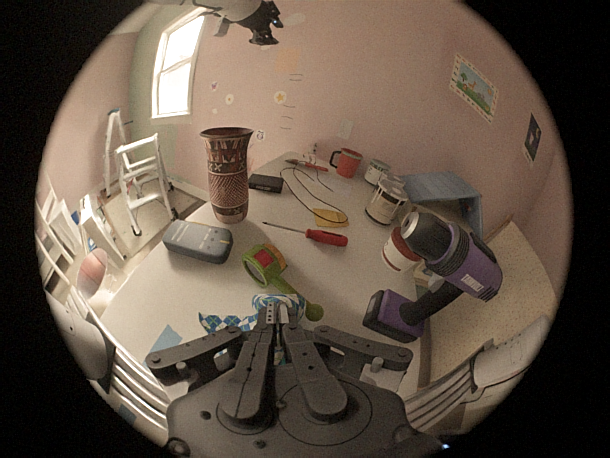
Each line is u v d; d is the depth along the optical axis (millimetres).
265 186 450
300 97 685
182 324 148
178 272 209
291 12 308
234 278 239
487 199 565
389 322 179
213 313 182
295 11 301
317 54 498
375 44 372
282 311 100
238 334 64
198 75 650
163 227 1029
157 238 930
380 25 271
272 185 451
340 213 447
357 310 238
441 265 105
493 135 335
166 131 1042
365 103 612
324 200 496
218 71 630
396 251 304
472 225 548
